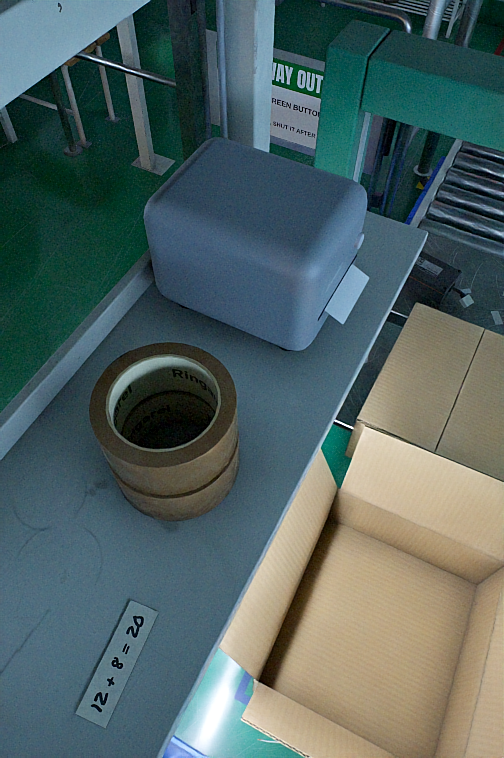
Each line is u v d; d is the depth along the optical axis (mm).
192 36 2045
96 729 372
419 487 807
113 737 369
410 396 959
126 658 394
